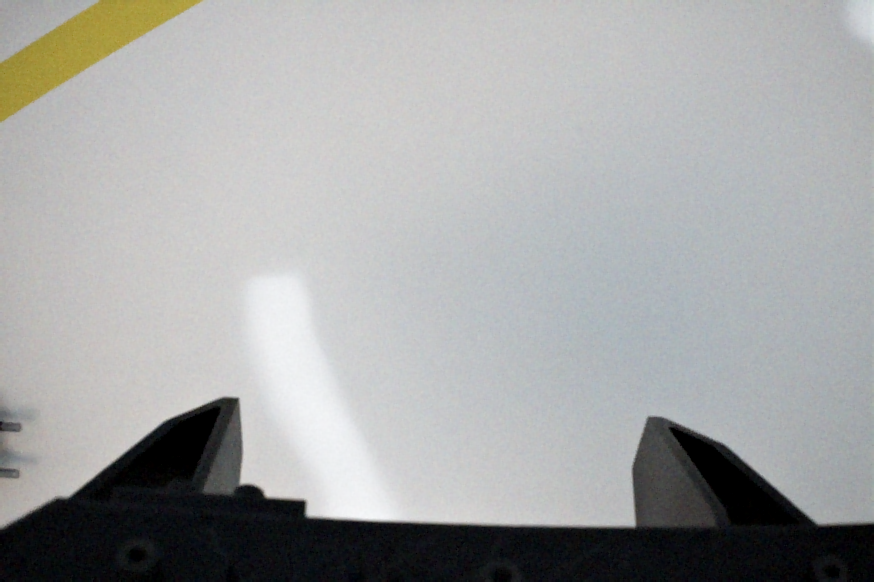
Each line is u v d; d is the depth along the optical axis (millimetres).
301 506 111
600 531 108
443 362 368
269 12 415
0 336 405
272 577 99
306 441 370
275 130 402
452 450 360
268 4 416
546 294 366
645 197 368
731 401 346
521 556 104
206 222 398
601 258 366
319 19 410
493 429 359
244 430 376
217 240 395
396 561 102
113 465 150
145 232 402
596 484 348
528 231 373
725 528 109
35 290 407
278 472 370
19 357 401
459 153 385
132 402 387
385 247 382
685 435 171
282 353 380
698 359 351
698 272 358
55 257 408
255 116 405
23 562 96
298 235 389
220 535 102
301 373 377
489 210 378
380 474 363
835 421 337
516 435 357
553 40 388
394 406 367
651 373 353
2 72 436
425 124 390
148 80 419
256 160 400
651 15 383
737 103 369
